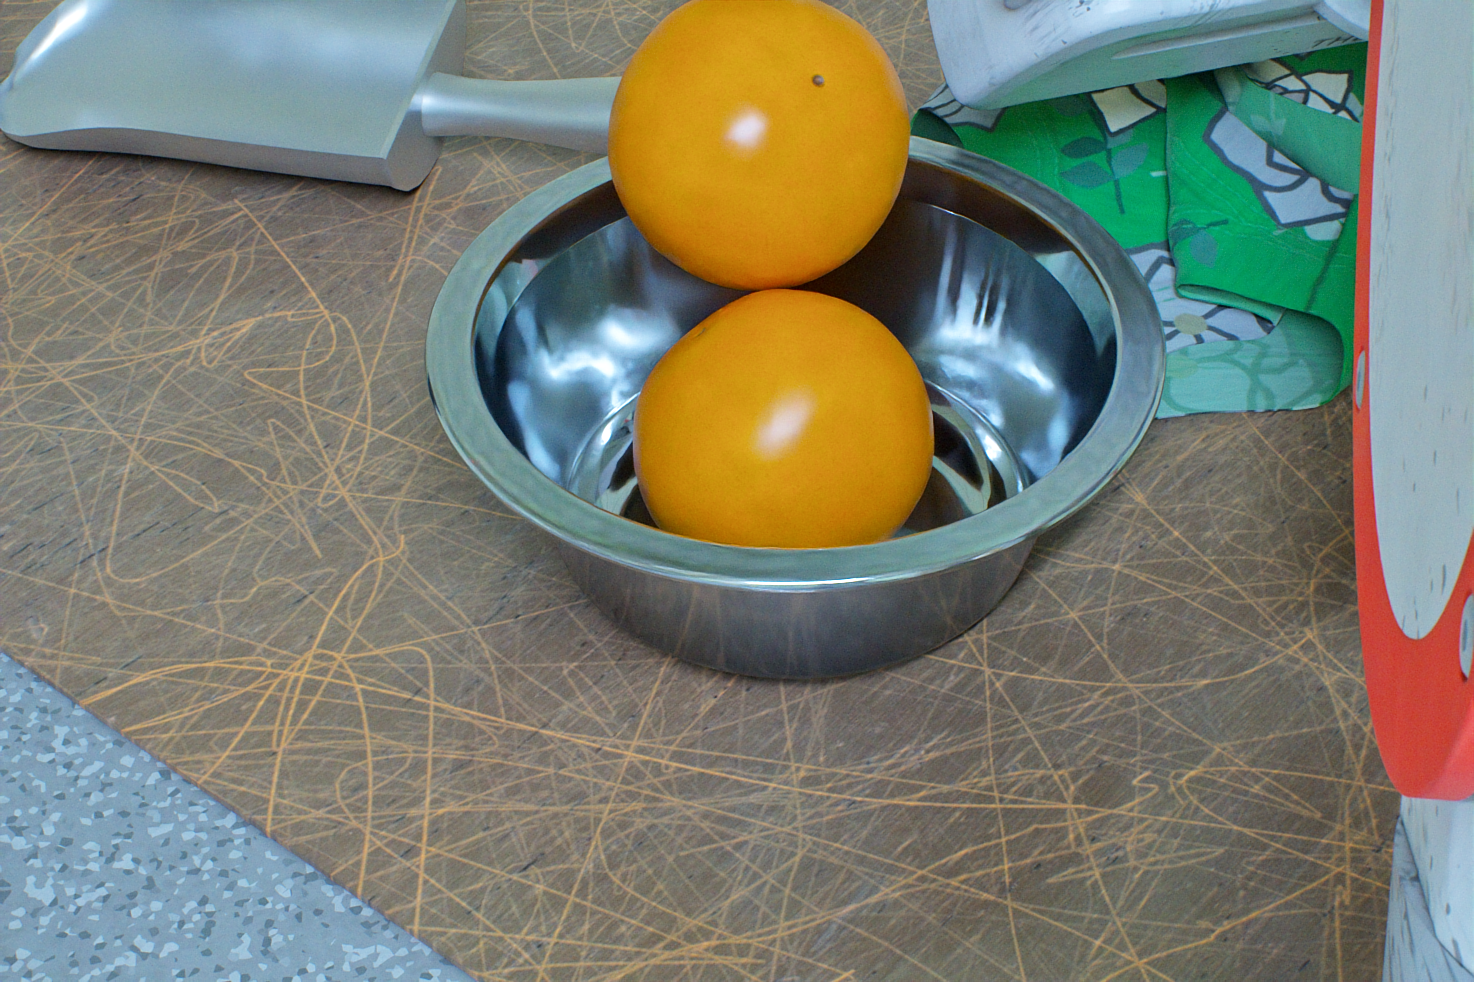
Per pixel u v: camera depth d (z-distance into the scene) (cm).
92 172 87.1
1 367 80.6
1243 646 72.2
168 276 83.4
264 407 79.2
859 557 65.1
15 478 77.2
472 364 70.2
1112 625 72.8
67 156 87.7
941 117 84.9
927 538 65.5
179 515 76.1
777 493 69.2
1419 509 22.0
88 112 88.8
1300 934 65.6
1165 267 82.1
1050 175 83.4
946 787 68.9
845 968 65.0
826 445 69.1
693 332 71.8
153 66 89.6
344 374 80.2
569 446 75.8
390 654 72.3
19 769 69.9
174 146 84.5
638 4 93.4
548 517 66.2
